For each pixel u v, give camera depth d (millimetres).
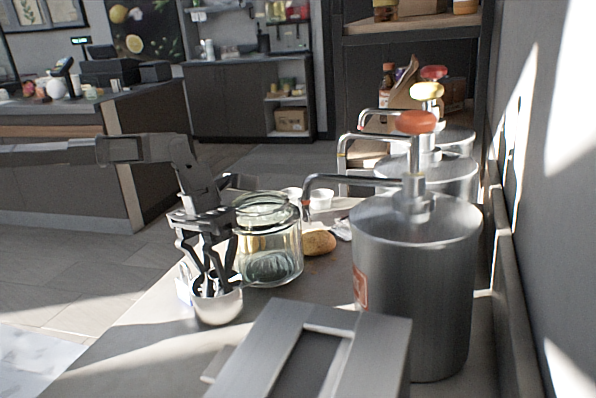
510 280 552
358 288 552
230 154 4828
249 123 4964
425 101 646
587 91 332
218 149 5049
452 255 480
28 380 761
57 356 809
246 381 363
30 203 3388
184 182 660
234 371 374
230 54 4880
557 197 400
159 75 3449
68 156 598
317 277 780
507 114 821
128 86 3404
